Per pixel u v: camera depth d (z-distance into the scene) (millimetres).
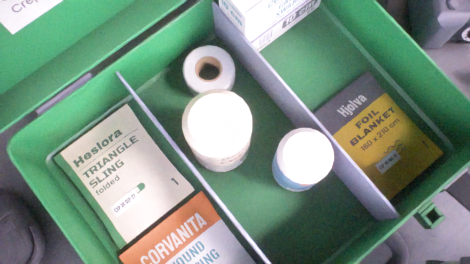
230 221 494
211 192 429
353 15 508
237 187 502
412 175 501
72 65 438
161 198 490
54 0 401
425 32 513
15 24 394
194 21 481
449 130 500
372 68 535
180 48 511
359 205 500
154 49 471
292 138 431
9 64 419
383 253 495
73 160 497
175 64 531
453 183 453
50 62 443
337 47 540
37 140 461
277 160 433
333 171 508
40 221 497
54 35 428
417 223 502
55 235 494
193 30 497
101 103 490
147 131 515
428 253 495
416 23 533
